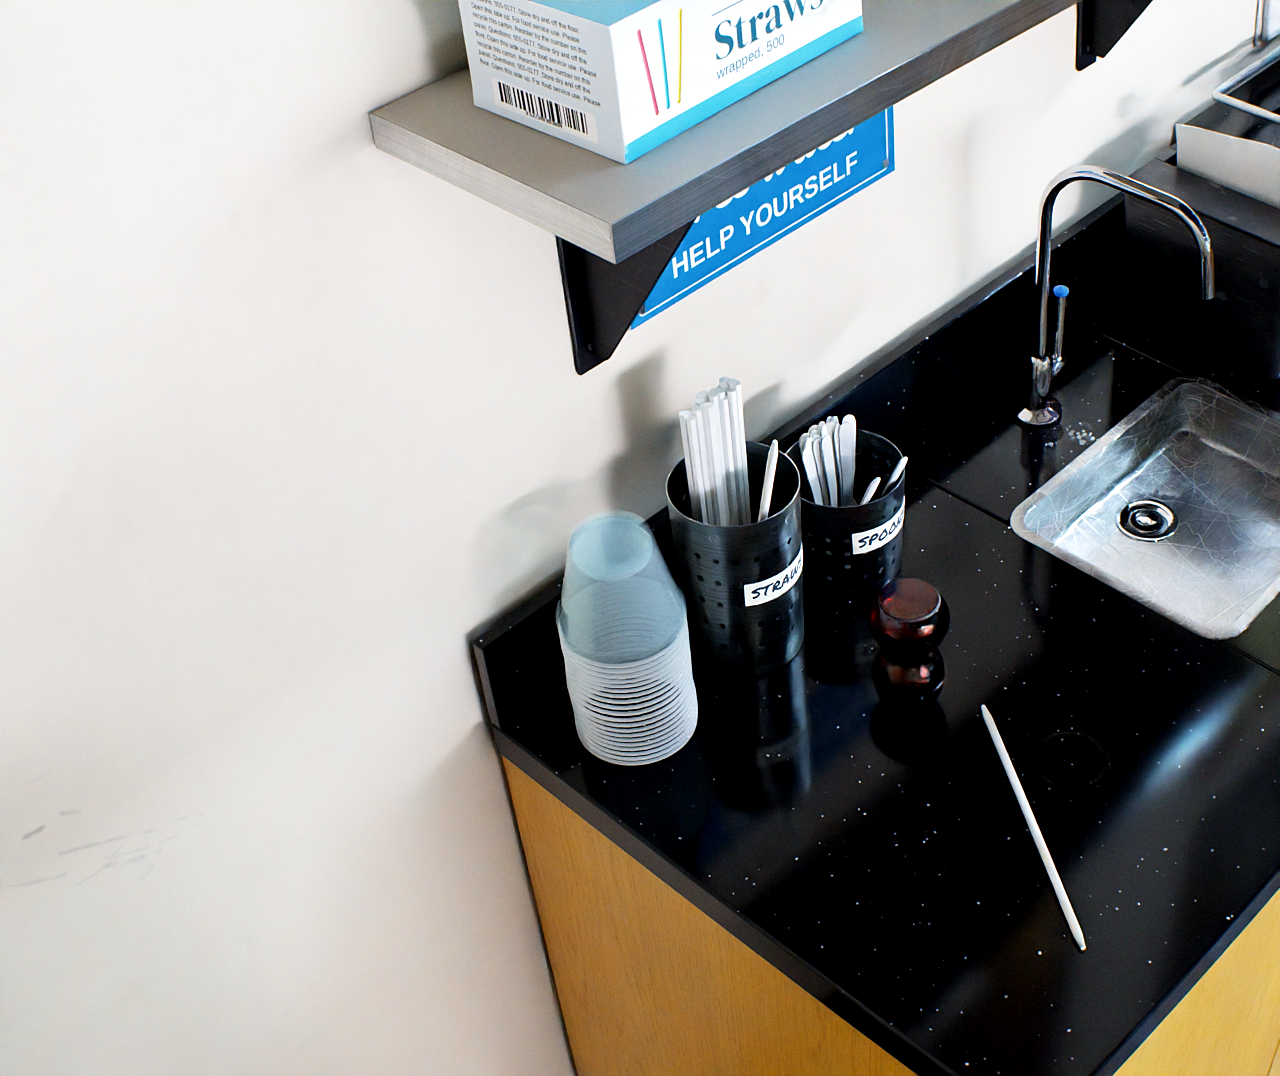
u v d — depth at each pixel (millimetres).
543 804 1391
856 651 1392
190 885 1230
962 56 1062
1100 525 1559
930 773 1290
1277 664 1331
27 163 897
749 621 1339
